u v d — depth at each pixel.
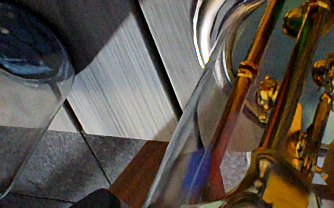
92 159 1.748
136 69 0.533
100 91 0.570
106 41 0.521
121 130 0.602
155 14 0.481
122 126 0.597
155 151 0.639
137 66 0.530
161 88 0.540
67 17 0.516
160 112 0.563
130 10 0.487
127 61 0.529
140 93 0.554
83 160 1.767
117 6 0.488
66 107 0.608
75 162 1.788
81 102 0.592
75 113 0.608
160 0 0.469
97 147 1.697
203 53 0.444
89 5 0.497
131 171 0.629
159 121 0.573
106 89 0.565
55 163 1.828
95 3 0.494
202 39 0.434
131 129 0.596
